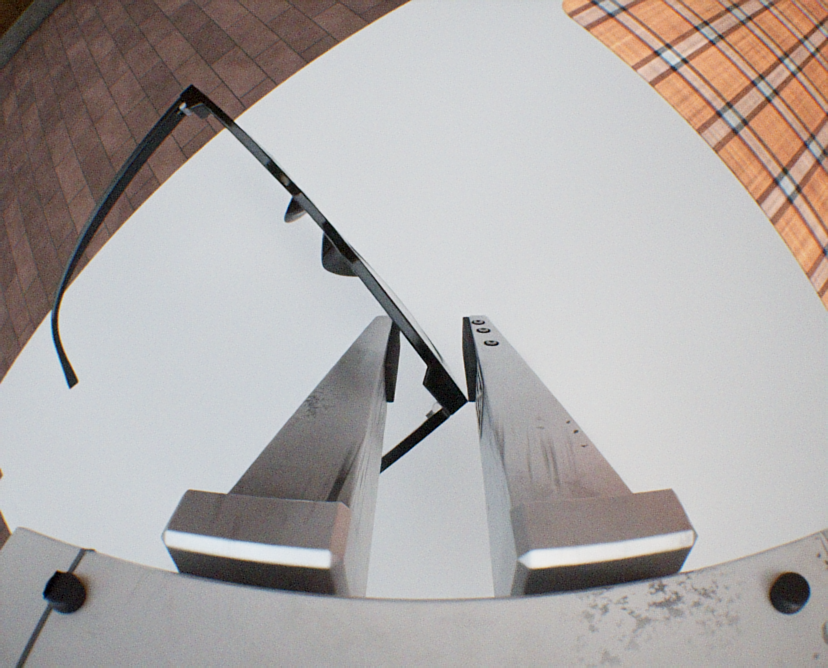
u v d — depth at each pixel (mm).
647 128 221
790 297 202
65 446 237
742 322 204
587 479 72
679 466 201
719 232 210
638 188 218
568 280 217
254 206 238
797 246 202
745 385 200
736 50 218
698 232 212
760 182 208
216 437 227
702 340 206
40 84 1297
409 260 226
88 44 1281
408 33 242
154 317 238
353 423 91
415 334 128
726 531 193
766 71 214
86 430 236
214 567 56
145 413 233
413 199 229
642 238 215
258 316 231
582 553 53
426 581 208
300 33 1143
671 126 219
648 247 214
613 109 224
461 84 234
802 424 193
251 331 230
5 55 1344
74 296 247
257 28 1165
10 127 1292
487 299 220
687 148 217
